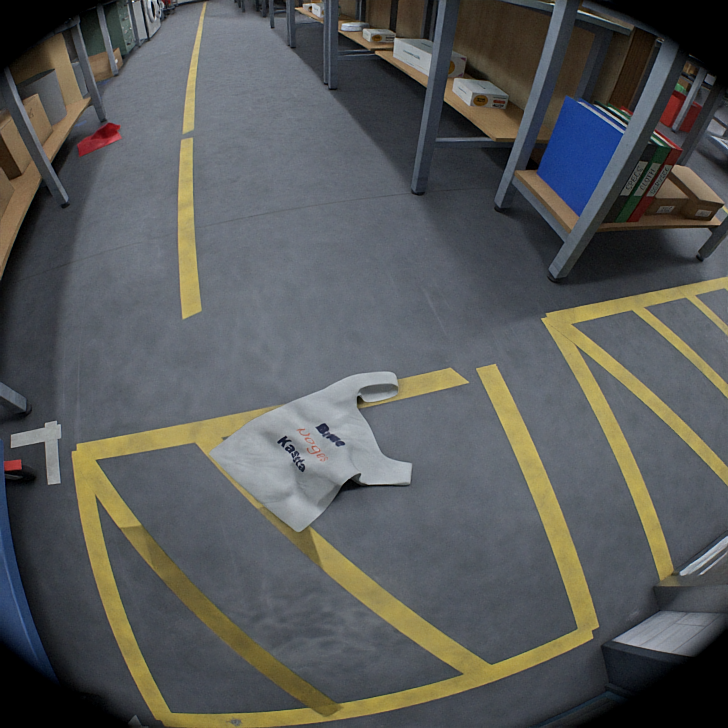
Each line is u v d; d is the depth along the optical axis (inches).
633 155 25.18
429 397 35.64
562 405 35.44
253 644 24.31
